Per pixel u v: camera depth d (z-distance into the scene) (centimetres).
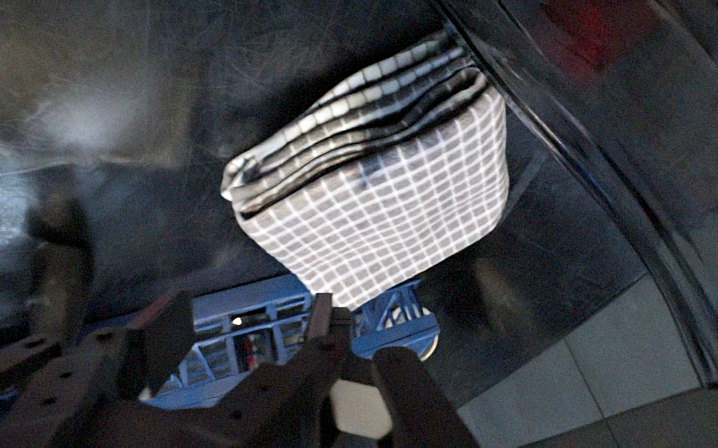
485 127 21.6
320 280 30.1
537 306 45.0
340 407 10.1
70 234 25.4
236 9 18.6
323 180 21.5
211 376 54.1
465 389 64.3
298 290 39.8
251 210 22.8
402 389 8.6
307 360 9.8
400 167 21.4
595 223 35.4
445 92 21.8
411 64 23.4
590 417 42.2
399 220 25.8
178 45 18.8
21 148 19.4
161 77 19.7
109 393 8.8
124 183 24.0
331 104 23.1
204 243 31.9
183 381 33.5
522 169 41.9
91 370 8.0
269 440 6.9
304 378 8.1
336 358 9.9
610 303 36.0
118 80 18.9
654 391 34.2
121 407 8.0
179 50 19.0
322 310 13.1
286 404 7.4
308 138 22.9
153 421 7.5
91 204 24.2
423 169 22.2
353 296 31.3
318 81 23.9
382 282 31.3
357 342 38.1
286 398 7.4
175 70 19.7
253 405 7.2
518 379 54.3
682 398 31.8
